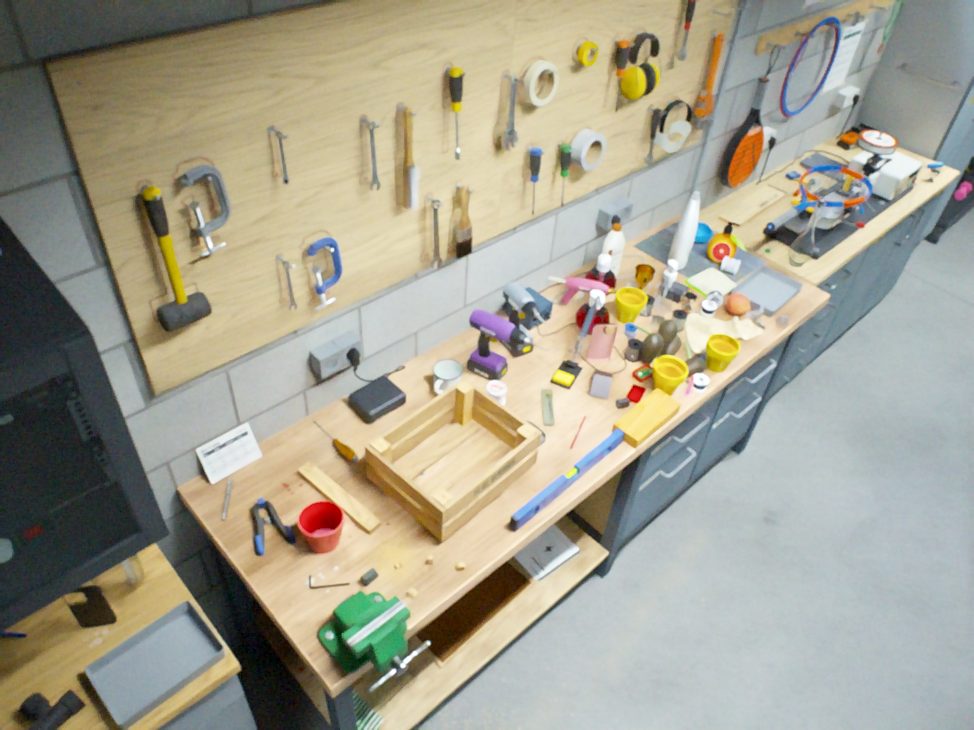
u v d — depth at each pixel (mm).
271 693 2435
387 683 2283
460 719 2414
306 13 1450
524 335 2146
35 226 1328
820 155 3664
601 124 2340
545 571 2634
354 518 1874
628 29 2176
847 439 3452
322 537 1739
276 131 1525
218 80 1399
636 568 2874
